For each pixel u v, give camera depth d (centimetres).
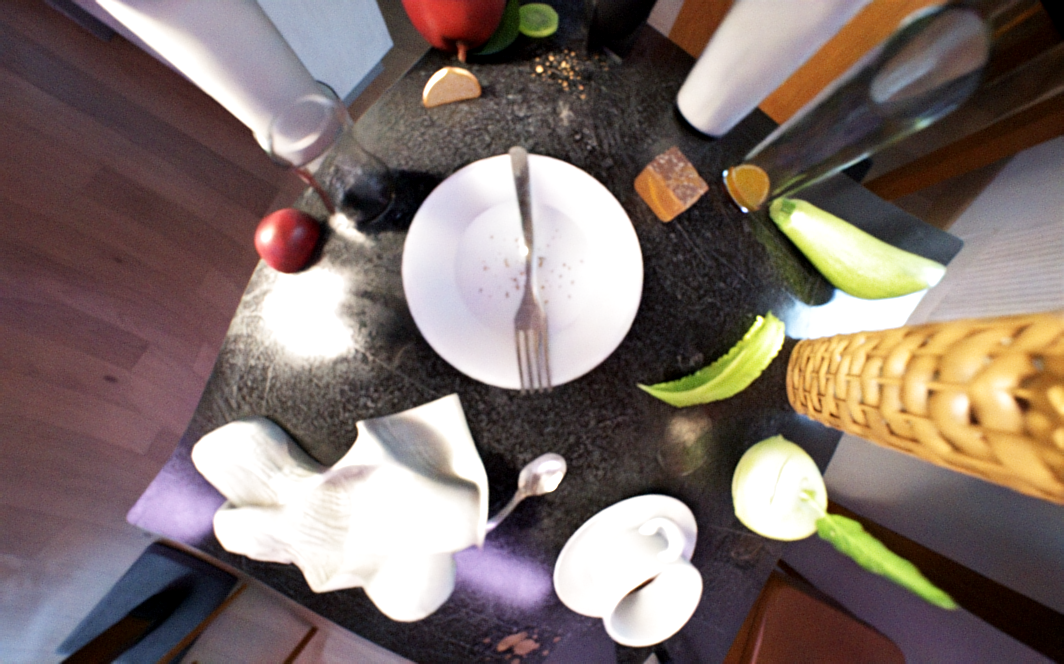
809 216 18.7
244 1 17.4
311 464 18.9
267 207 89.2
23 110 83.9
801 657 55.5
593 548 20.5
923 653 66.4
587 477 21.0
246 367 19.2
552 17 20.0
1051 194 91.0
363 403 19.9
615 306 19.5
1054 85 107.7
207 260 87.4
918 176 75.0
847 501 83.6
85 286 84.7
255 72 18.7
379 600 12.7
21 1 84.1
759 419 22.1
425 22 15.8
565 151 20.8
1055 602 60.6
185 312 86.9
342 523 17.7
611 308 19.6
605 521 19.7
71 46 84.7
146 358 86.0
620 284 19.6
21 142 83.9
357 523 18.2
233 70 18.1
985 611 45.8
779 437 18.5
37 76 84.2
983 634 63.3
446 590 14.6
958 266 88.5
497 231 19.8
